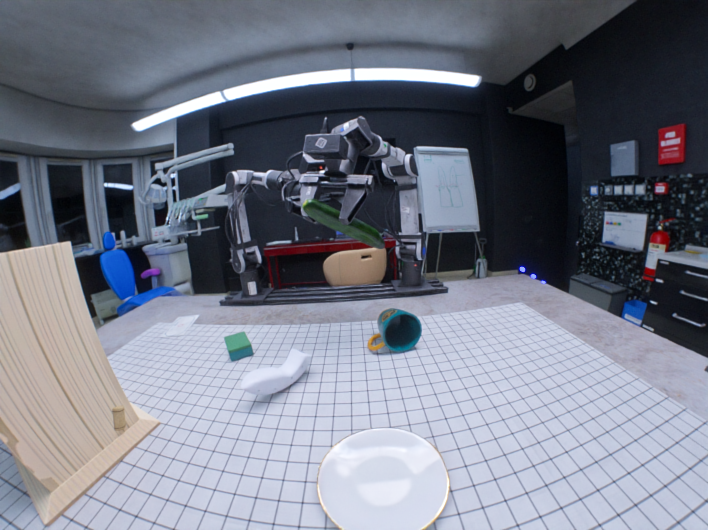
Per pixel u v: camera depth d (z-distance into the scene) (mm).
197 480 186
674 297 743
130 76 1603
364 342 524
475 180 3264
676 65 648
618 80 1073
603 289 1428
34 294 136
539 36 1470
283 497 183
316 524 154
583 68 1352
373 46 2067
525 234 3200
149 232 3067
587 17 1045
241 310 741
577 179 3771
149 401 301
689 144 720
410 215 743
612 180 1409
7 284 112
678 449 114
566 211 3102
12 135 1046
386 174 699
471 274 3597
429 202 2621
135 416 236
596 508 108
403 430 260
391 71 2037
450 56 2167
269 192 3303
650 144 983
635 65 897
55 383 144
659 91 805
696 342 601
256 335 573
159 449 215
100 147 2036
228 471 207
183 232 1718
